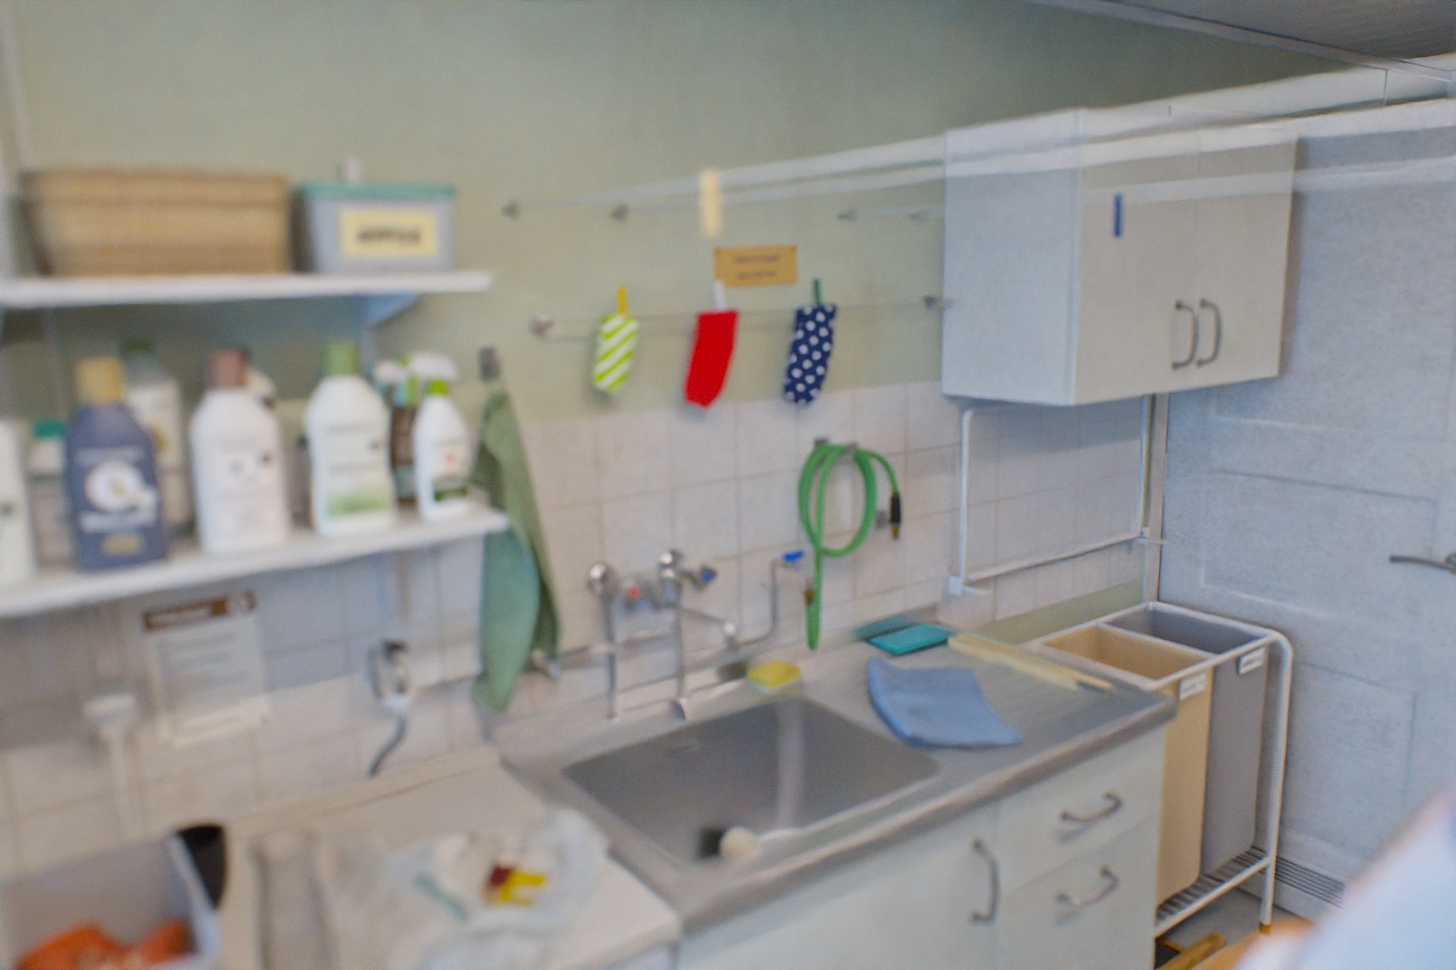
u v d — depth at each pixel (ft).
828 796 6.568
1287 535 8.853
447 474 4.967
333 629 5.467
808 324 6.740
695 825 6.420
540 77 5.694
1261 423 8.904
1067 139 6.685
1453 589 7.890
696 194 6.367
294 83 4.996
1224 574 9.349
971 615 8.396
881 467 7.588
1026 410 8.429
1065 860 6.163
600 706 6.423
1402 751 8.365
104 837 4.979
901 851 5.306
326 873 4.823
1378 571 8.313
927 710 6.376
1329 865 8.922
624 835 5.087
